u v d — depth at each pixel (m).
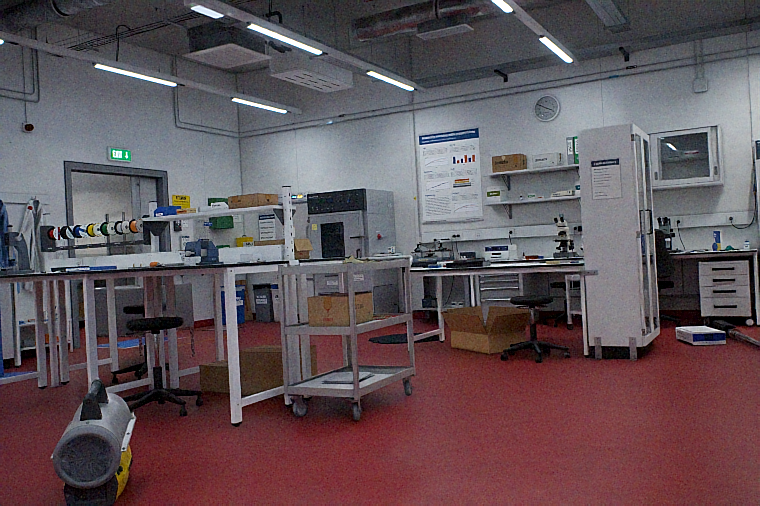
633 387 4.398
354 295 3.845
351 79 9.111
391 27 7.690
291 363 4.371
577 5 8.422
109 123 8.823
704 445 3.101
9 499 2.868
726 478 2.666
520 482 2.744
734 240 7.659
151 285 4.939
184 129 9.952
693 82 7.757
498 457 3.086
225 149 10.682
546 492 2.618
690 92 7.842
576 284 7.848
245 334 8.774
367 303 4.219
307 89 10.333
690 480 2.665
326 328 3.907
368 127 9.847
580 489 2.631
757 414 3.583
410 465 3.038
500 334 6.152
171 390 4.463
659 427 3.435
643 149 5.776
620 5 8.184
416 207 9.465
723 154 7.694
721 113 7.696
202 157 10.240
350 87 9.126
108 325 6.098
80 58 7.039
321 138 10.231
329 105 10.153
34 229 7.803
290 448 3.411
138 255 5.045
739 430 3.308
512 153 8.847
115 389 4.629
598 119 8.330
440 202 9.335
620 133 5.434
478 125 9.059
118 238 11.891
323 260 4.731
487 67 8.616
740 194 7.622
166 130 9.654
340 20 8.736
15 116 7.725
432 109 9.368
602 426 3.510
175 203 9.727
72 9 7.019
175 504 2.703
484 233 8.970
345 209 9.028
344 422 3.882
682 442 3.164
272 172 10.673
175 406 4.564
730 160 7.662
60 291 5.674
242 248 4.581
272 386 4.690
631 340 5.422
